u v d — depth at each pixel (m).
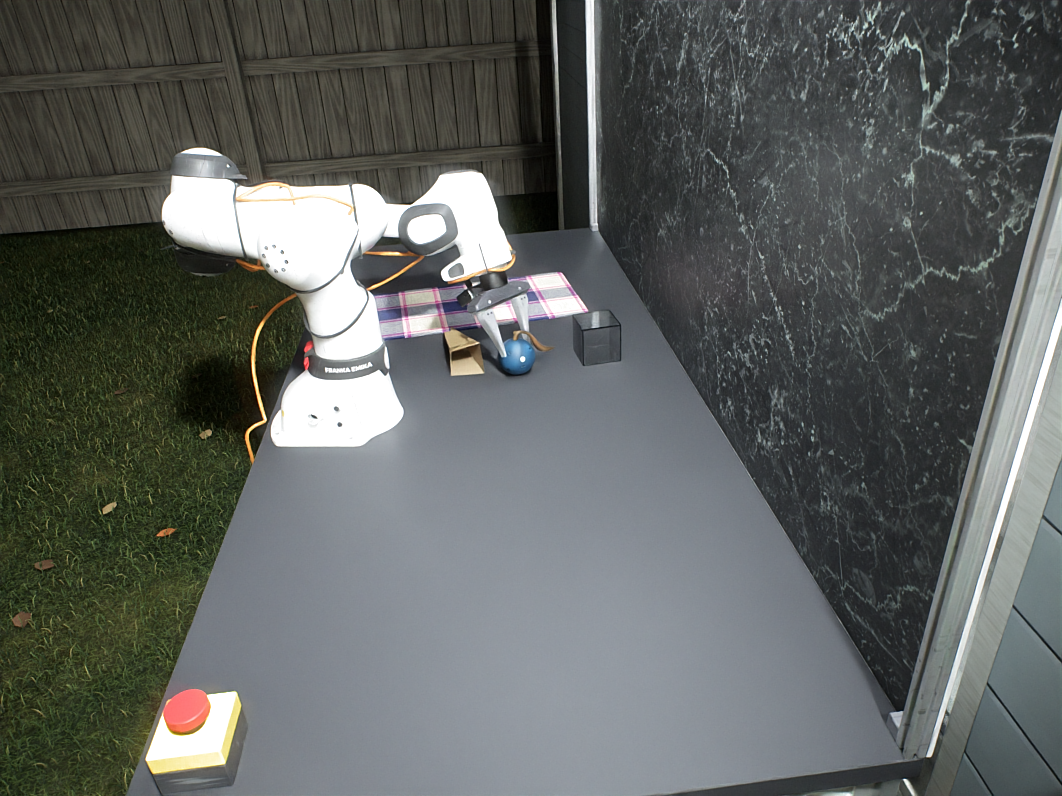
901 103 0.656
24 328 3.900
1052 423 0.627
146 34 4.839
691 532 1.027
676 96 1.311
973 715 0.774
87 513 2.470
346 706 0.812
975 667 0.763
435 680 0.835
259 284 4.279
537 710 0.794
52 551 2.310
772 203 0.950
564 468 1.174
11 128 5.036
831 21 0.760
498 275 1.386
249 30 4.878
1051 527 0.639
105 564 2.243
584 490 1.122
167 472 2.655
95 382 3.253
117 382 3.295
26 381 3.354
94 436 2.901
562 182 4.182
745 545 0.998
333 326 1.200
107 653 1.926
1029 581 0.672
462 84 5.131
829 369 0.841
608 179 1.987
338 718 0.799
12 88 4.888
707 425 1.259
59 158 5.148
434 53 4.991
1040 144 0.504
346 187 1.203
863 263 0.746
